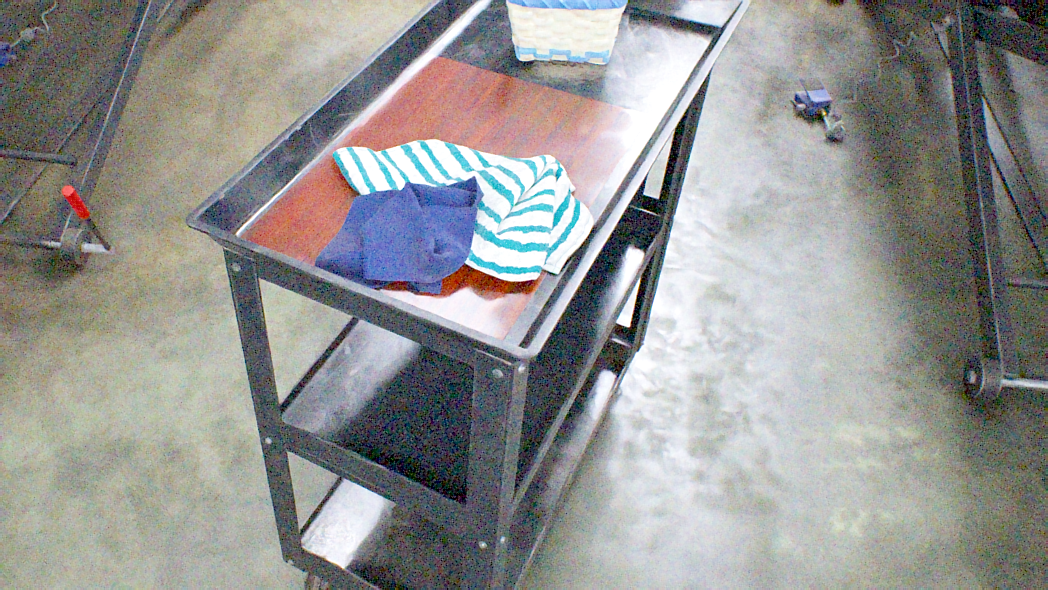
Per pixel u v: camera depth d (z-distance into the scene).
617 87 1.371
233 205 1.129
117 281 2.330
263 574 1.748
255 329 1.198
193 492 1.879
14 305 2.269
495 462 1.113
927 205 2.548
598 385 1.889
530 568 1.756
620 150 1.254
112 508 1.853
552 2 1.317
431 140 1.249
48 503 1.863
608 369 1.920
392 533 1.641
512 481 1.186
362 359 1.476
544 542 1.796
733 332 2.202
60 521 1.833
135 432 1.989
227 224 1.122
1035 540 1.808
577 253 1.102
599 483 1.893
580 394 1.871
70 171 2.663
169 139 2.780
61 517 1.839
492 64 1.420
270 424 1.339
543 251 1.071
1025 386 2.020
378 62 1.353
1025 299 2.284
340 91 1.286
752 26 3.276
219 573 1.750
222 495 1.873
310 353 2.152
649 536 1.806
